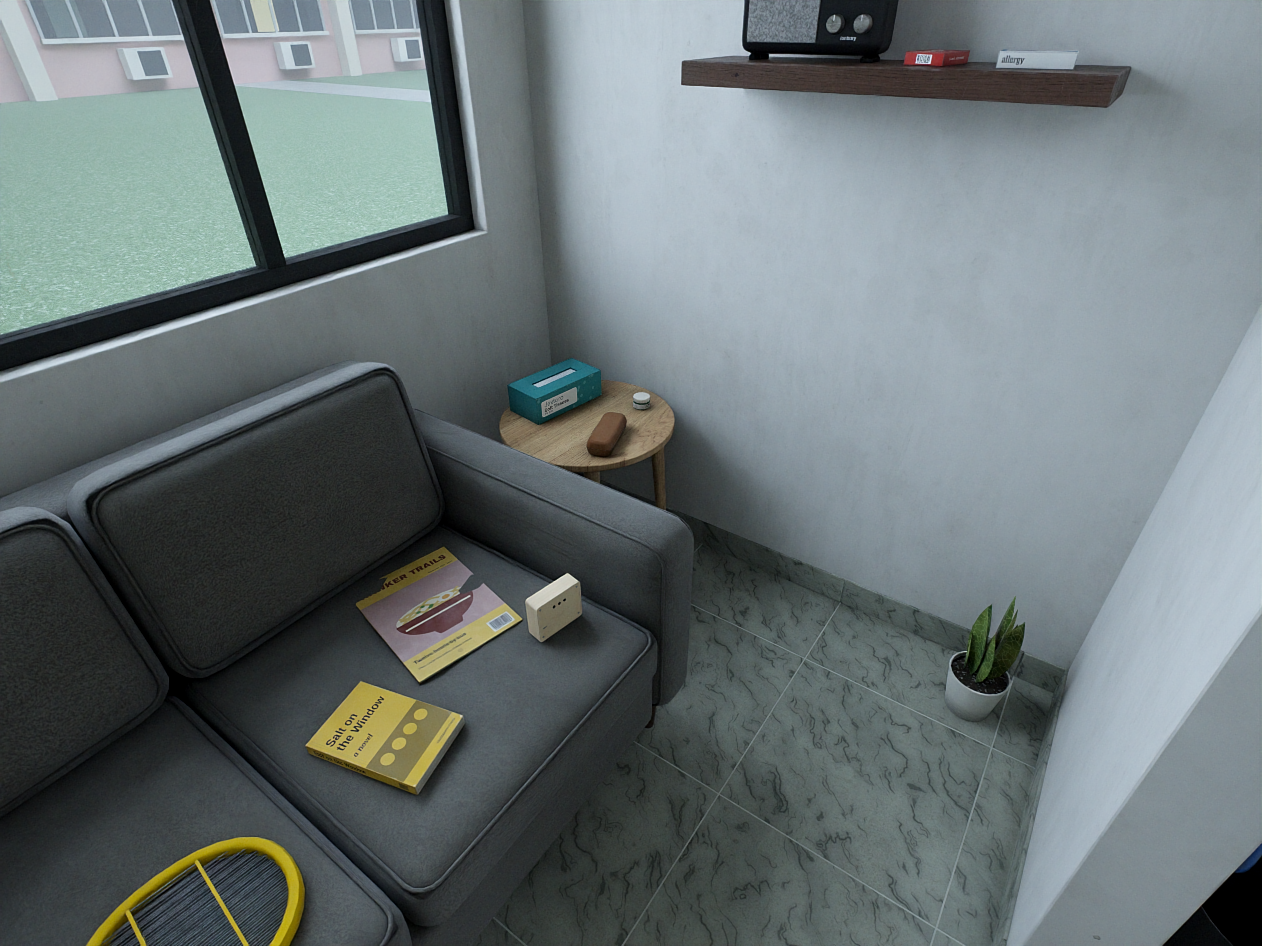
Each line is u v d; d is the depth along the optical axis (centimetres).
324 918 85.6
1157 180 110.8
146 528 102.5
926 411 151.2
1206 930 91.7
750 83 121.2
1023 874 121.6
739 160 149.3
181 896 85.6
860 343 152.7
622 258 179.7
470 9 151.4
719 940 121.5
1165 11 101.5
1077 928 95.4
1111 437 132.2
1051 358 131.9
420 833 94.6
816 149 139.0
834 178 139.6
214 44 118.1
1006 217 125.3
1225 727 70.6
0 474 109.3
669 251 170.4
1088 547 144.5
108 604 102.0
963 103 121.1
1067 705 143.8
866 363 154.1
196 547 108.0
